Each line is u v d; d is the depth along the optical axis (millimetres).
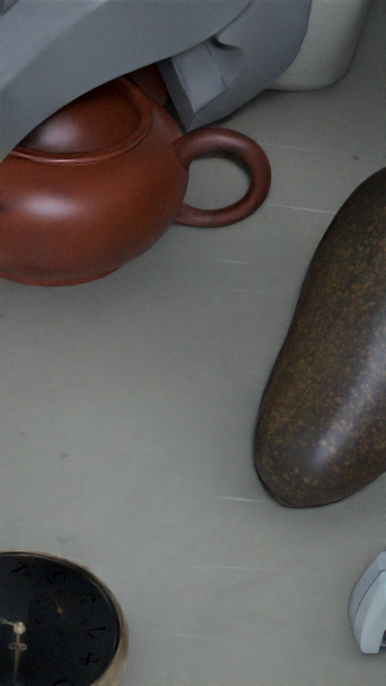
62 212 461
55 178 462
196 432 450
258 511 430
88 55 367
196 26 375
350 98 597
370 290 422
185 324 485
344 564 419
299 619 403
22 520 417
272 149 564
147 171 474
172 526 422
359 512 434
